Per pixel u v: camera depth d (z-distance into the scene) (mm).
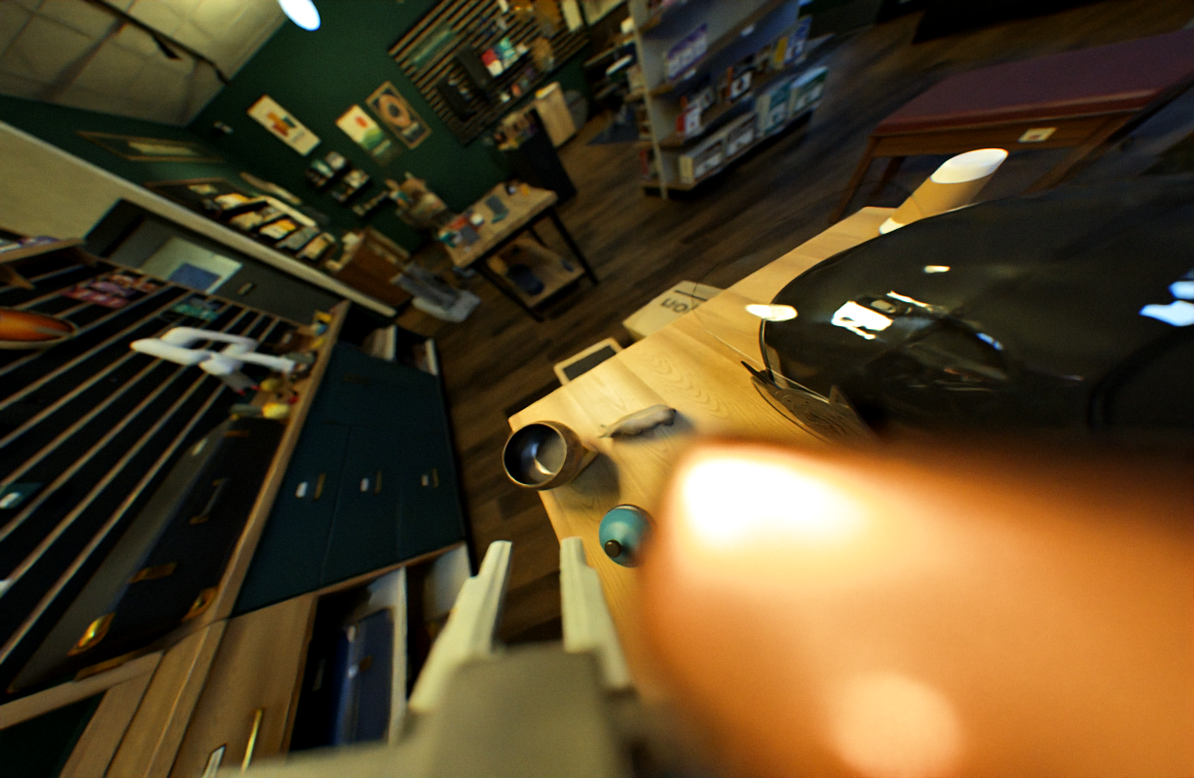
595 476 370
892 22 2022
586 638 74
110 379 1032
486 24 3566
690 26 1369
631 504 324
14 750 529
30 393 872
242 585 647
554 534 1105
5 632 601
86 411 929
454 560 1143
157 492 820
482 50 3725
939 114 815
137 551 604
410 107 3896
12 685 513
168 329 1324
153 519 682
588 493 361
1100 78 653
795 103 1680
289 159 3838
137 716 512
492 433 1600
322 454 1009
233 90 3223
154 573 574
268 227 2906
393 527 995
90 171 1852
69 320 1076
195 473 746
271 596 663
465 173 4791
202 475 749
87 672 624
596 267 2069
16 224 1906
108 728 491
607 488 353
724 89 1583
